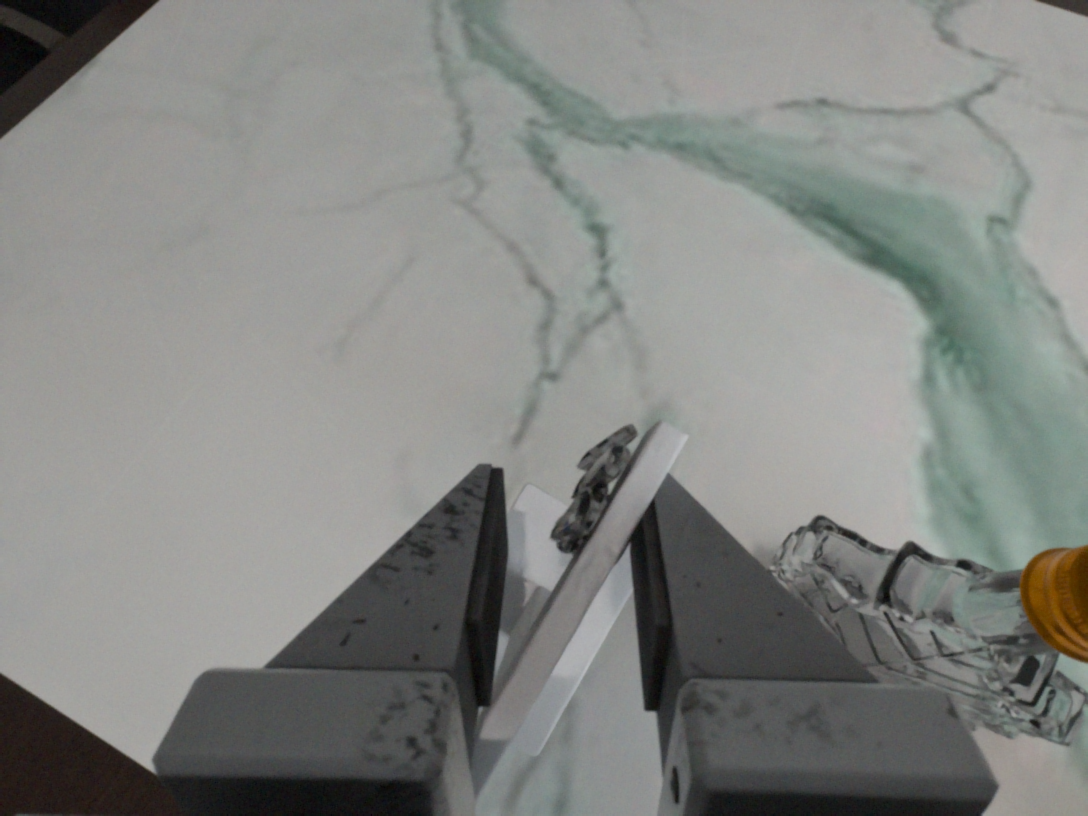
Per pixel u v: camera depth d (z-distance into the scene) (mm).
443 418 367
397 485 352
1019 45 490
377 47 477
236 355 380
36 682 312
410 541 94
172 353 379
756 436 367
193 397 369
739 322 395
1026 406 377
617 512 99
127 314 388
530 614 135
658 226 421
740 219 425
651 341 389
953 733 65
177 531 340
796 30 493
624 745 306
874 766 63
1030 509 354
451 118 453
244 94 457
